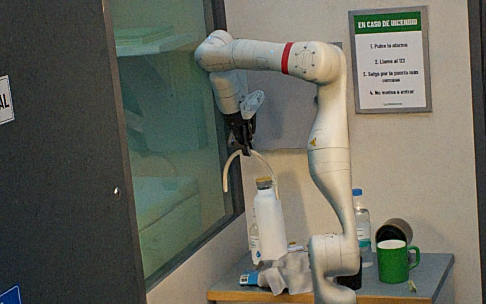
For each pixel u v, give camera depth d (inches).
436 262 113.44
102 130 75.61
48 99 69.24
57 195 70.17
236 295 110.36
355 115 115.80
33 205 67.60
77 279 72.44
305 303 108.82
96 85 74.88
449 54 110.82
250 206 122.64
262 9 116.40
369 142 116.01
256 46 95.13
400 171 115.64
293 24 115.64
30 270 67.27
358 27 112.86
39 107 68.28
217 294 111.08
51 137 69.54
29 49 67.29
